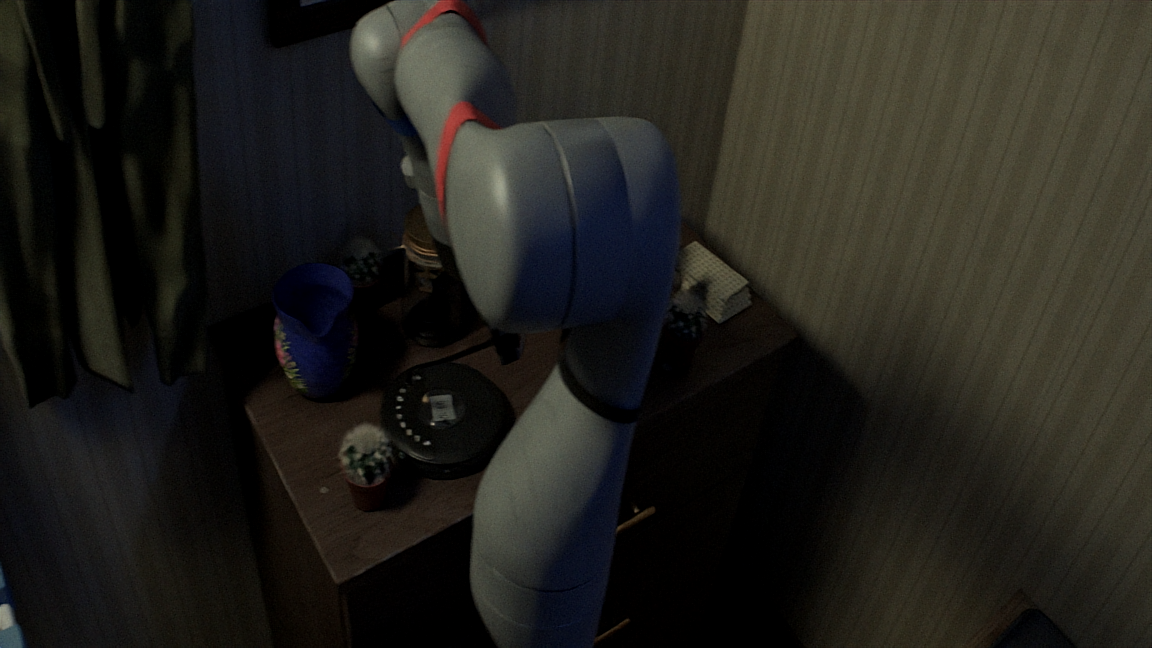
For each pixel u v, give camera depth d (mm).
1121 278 1107
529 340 1258
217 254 1168
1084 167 1111
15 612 1249
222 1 997
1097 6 1033
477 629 1240
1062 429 1242
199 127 1061
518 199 444
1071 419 1225
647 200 464
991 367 1320
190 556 1414
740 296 1331
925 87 1282
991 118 1207
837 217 1495
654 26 1422
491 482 588
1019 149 1184
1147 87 1009
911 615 1593
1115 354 1142
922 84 1285
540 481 560
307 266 1125
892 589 1617
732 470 1449
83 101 795
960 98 1239
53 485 1185
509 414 1169
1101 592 1247
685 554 1510
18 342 904
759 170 1613
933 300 1378
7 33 711
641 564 1431
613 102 1457
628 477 1262
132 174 869
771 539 1871
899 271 1418
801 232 1572
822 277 1560
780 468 1789
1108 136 1071
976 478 1396
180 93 859
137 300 1012
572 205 452
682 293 1223
